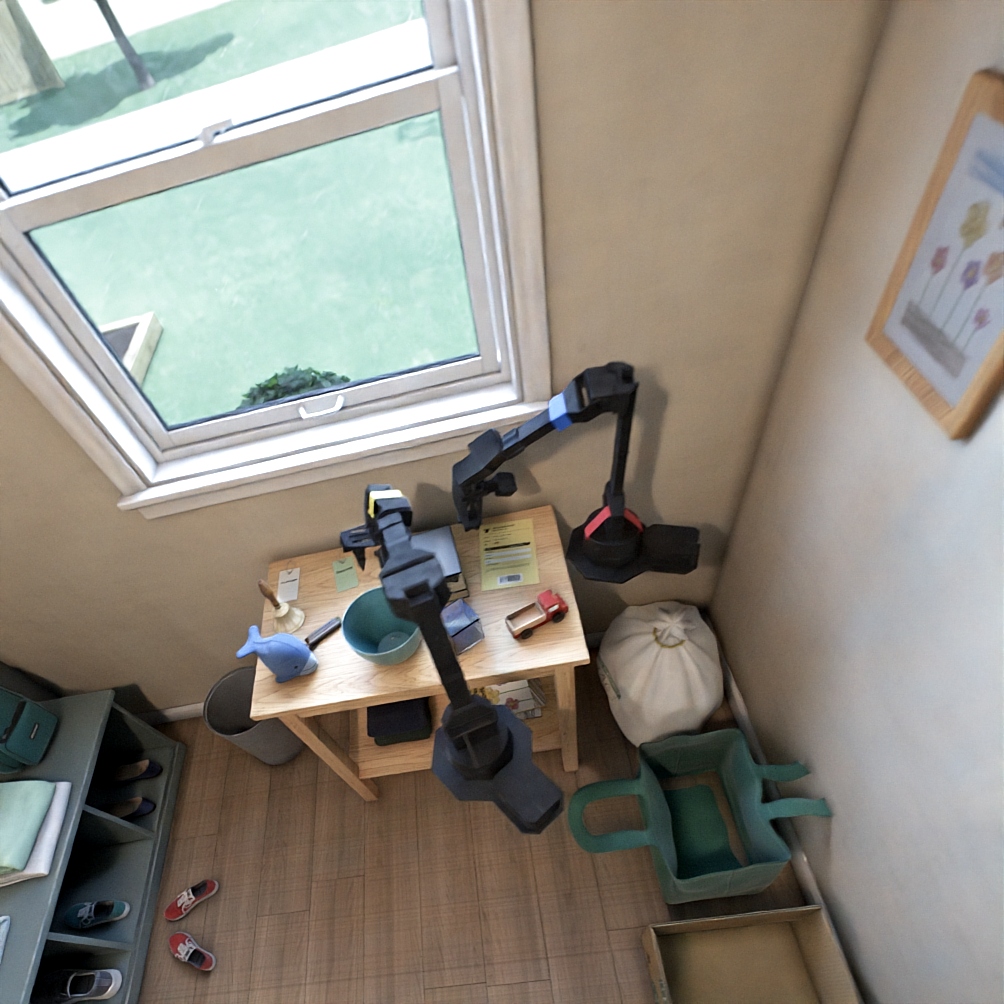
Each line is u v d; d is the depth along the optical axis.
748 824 1.467
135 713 2.245
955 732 0.904
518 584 1.367
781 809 1.364
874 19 0.799
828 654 1.242
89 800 2.096
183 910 1.848
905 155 0.805
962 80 0.700
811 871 1.518
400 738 1.789
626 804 1.783
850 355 0.997
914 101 0.774
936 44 0.726
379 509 1.063
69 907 1.891
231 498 1.387
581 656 1.233
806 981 1.461
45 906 1.485
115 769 2.134
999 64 0.651
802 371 1.152
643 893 1.643
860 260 0.931
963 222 0.719
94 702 1.820
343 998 1.652
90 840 1.927
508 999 1.571
